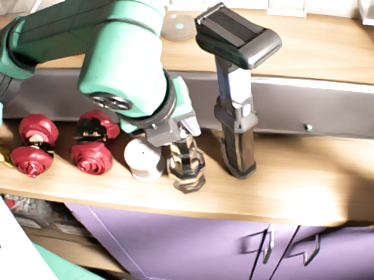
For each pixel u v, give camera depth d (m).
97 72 0.306
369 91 0.762
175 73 0.809
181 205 0.665
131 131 0.443
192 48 0.867
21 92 0.836
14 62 0.449
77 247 1.429
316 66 0.814
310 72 0.806
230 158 0.648
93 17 0.346
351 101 0.752
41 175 0.717
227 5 0.933
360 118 0.728
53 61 0.886
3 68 0.451
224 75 0.453
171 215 0.724
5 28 0.458
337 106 0.748
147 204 0.671
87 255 1.410
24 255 0.212
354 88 0.765
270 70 0.815
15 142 0.765
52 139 0.719
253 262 0.970
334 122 0.728
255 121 0.530
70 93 0.819
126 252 1.040
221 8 0.412
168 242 0.899
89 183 0.701
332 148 0.702
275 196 0.660
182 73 0.807
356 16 0.889
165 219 0.747
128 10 0.322
